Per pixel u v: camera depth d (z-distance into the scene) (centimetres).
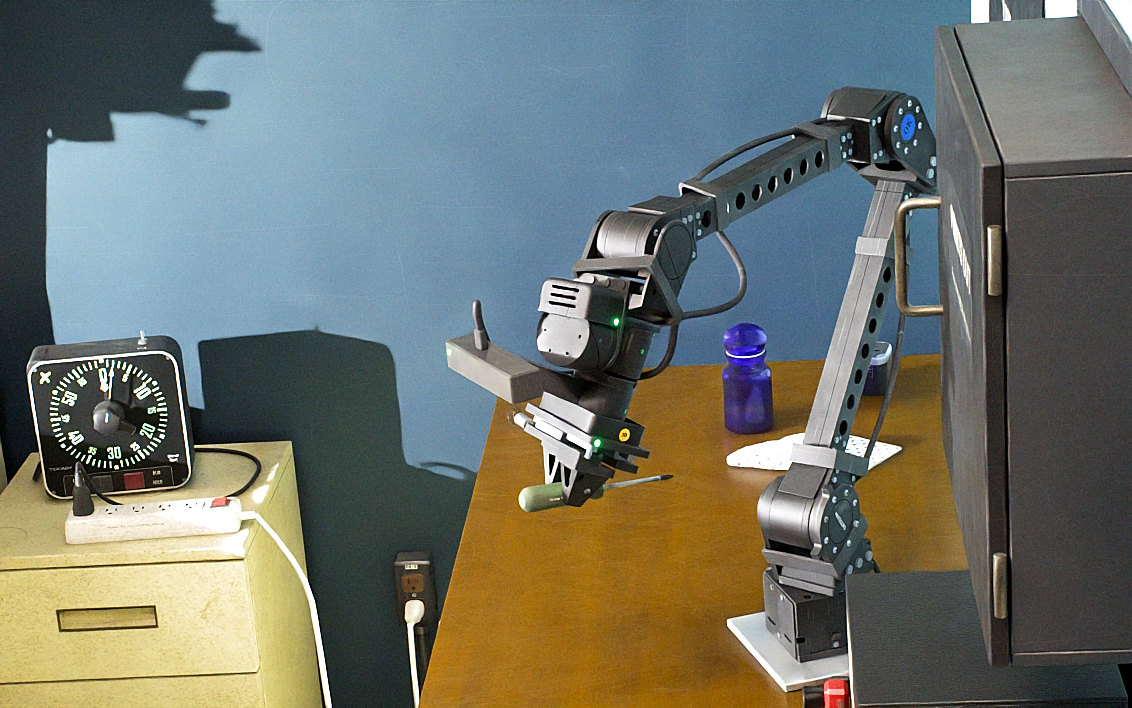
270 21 345.5
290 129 350.6
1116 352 179.6
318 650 340.8
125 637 333.6
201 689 335.5
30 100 351.9
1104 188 175.6
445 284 356.8
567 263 354.4
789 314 354.6
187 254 358.0
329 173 352.3
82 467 336.1
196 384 364.8
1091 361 180.0
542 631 265.1
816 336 355.4
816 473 246.9
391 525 370.3
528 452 313.7
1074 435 182.0
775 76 343.0
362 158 351.2
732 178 230.2
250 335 361.6
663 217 217.1
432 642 376.5
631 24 341.9
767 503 248.4
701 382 332.8
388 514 369.8
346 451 366.8
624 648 259.8
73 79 350.4
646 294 214.9
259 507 340.2
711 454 308.5
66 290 361.3
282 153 351.8
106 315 362.1
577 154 348.8
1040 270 177.9
